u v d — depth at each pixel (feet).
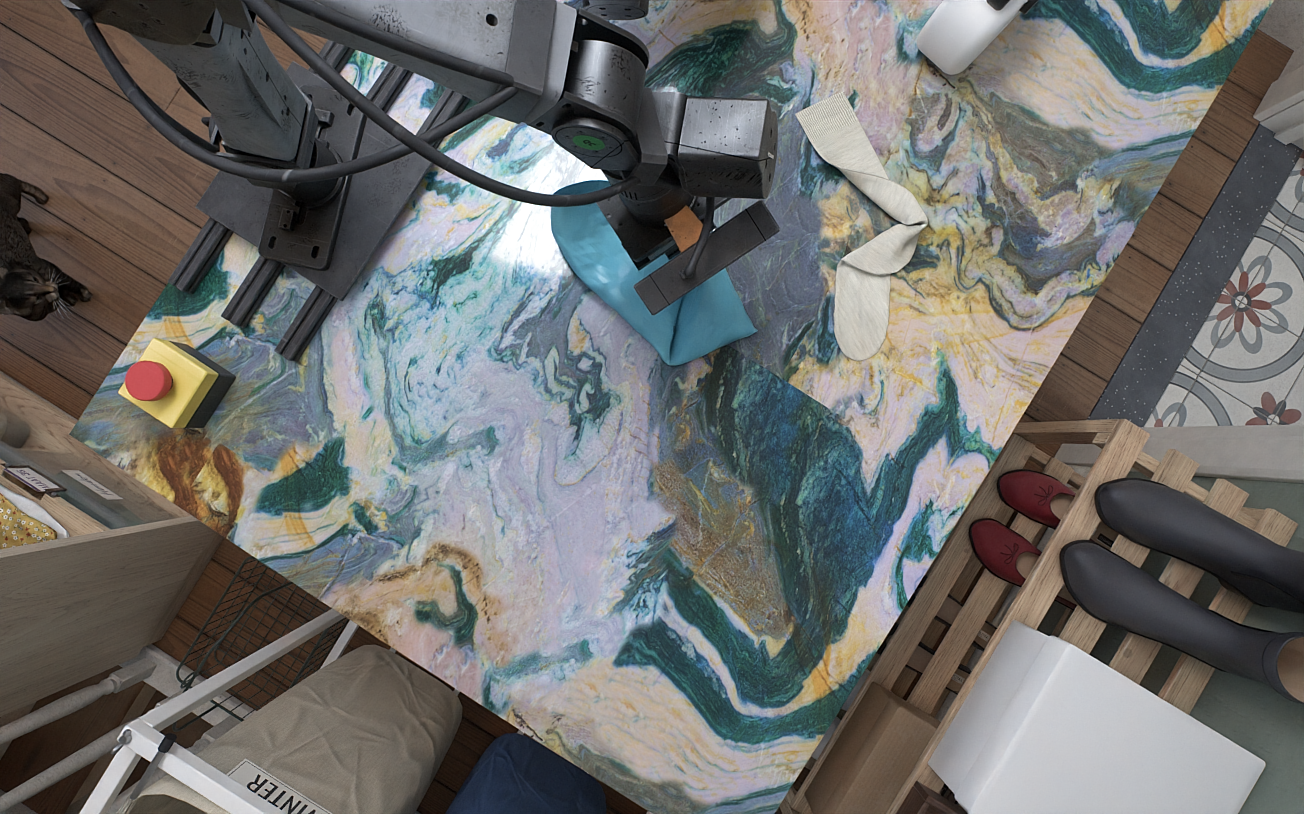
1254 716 2.805
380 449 2.430
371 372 2.440
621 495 2.424
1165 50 2.481
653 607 2.410
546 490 2.425
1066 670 2.613
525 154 2.467
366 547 2.418
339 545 2.418
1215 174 5.156
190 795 2.435
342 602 2.411
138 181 5.157
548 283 2.451
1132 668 3.016
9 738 3.776
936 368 2.439
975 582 5.047
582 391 2.437
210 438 2.431
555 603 2.410
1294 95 4.831
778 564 2.415
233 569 5.053
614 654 2.404
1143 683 3.377
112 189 5.155
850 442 2.430
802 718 2.396
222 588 5.048
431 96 2.475
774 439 2.431
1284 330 5.113
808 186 2.463
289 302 2.449
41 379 5.104
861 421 2.433
